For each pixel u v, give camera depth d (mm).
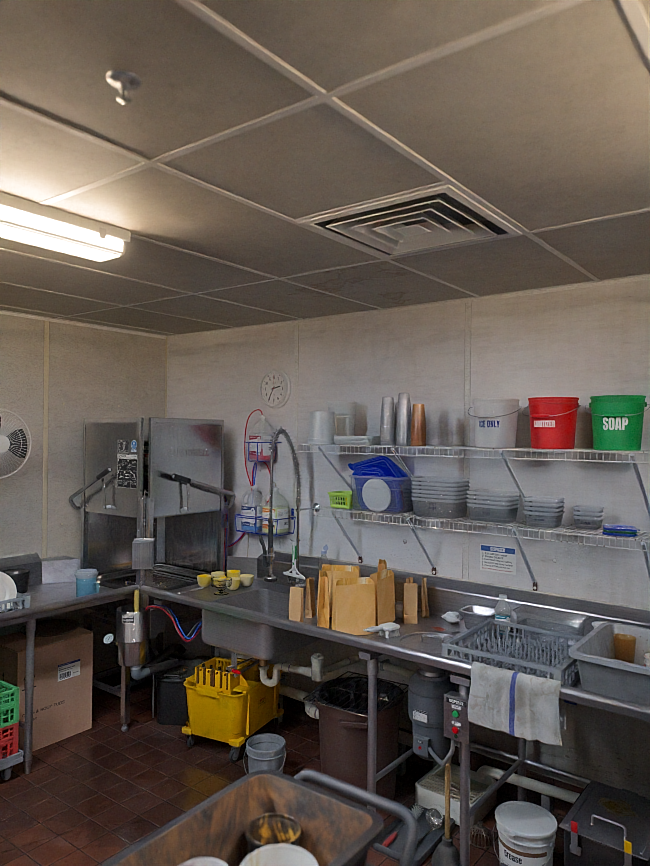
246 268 2999
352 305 3844
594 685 2475
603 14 1194
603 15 1197
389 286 3345
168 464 4126
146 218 2330
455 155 1782
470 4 1166
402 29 1237
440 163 1834
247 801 1642
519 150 1749
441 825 3164
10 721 3520
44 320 4361
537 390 3378
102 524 4499
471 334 3600
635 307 3102
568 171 1886
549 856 2737
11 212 2126
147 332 4974
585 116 1565
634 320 3104
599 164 1838
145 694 4696
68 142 1732
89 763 3732
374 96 1478
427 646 3114
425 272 3051
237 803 1615
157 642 4839
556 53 1312
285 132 1655
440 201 2088
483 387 3556
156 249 2719
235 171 1903
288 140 1700
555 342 3325
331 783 1752
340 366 4138
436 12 1188
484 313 3555
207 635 3739
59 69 1389
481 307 3566
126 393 4867
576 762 3258
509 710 2550
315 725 4219
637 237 2501
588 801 2806
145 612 3947
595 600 3201
